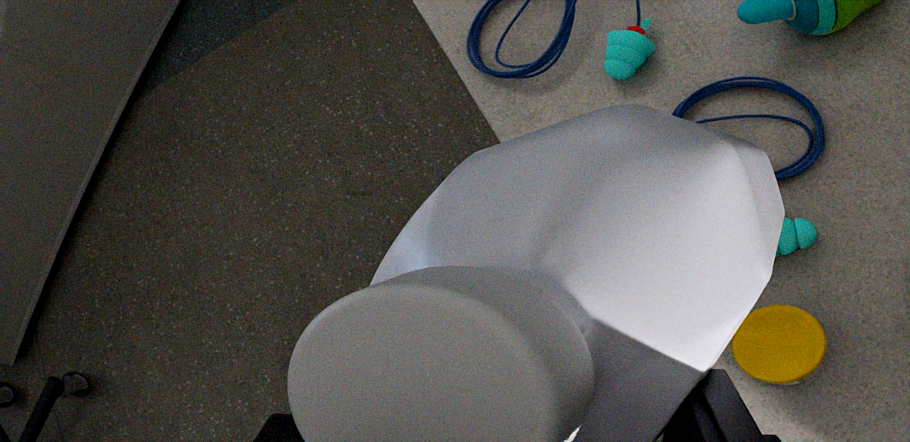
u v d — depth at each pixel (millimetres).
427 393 89
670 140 127
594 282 113
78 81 1806
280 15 1841
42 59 1721
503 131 577
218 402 1586
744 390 460
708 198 121
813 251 468
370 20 1725
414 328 88
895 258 447
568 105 562
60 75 1767
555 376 86
